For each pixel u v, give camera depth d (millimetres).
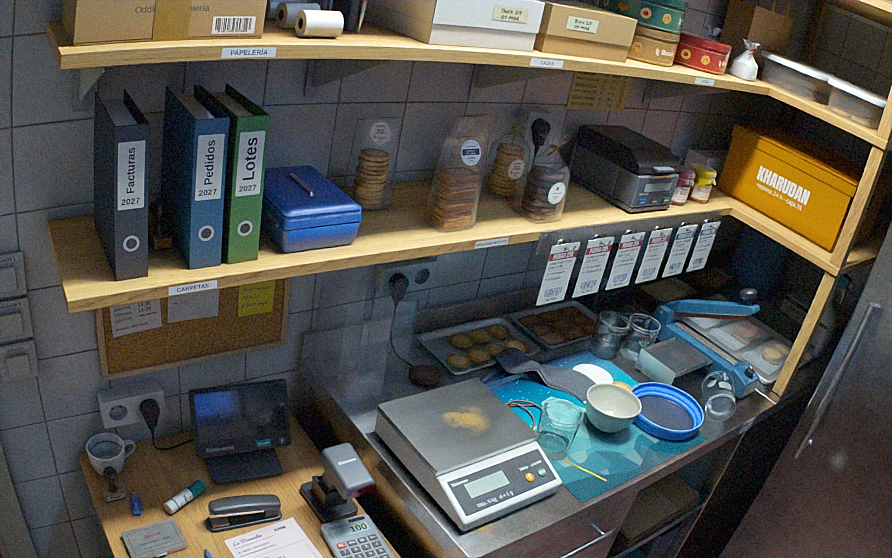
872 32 1963
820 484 1650
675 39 1380
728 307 1708
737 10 1714
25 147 949
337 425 1455
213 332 1341
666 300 2070
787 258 2276
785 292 2376
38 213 1017
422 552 1263
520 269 1826
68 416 1230
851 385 1556
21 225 1005
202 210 955
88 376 1222
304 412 1566
